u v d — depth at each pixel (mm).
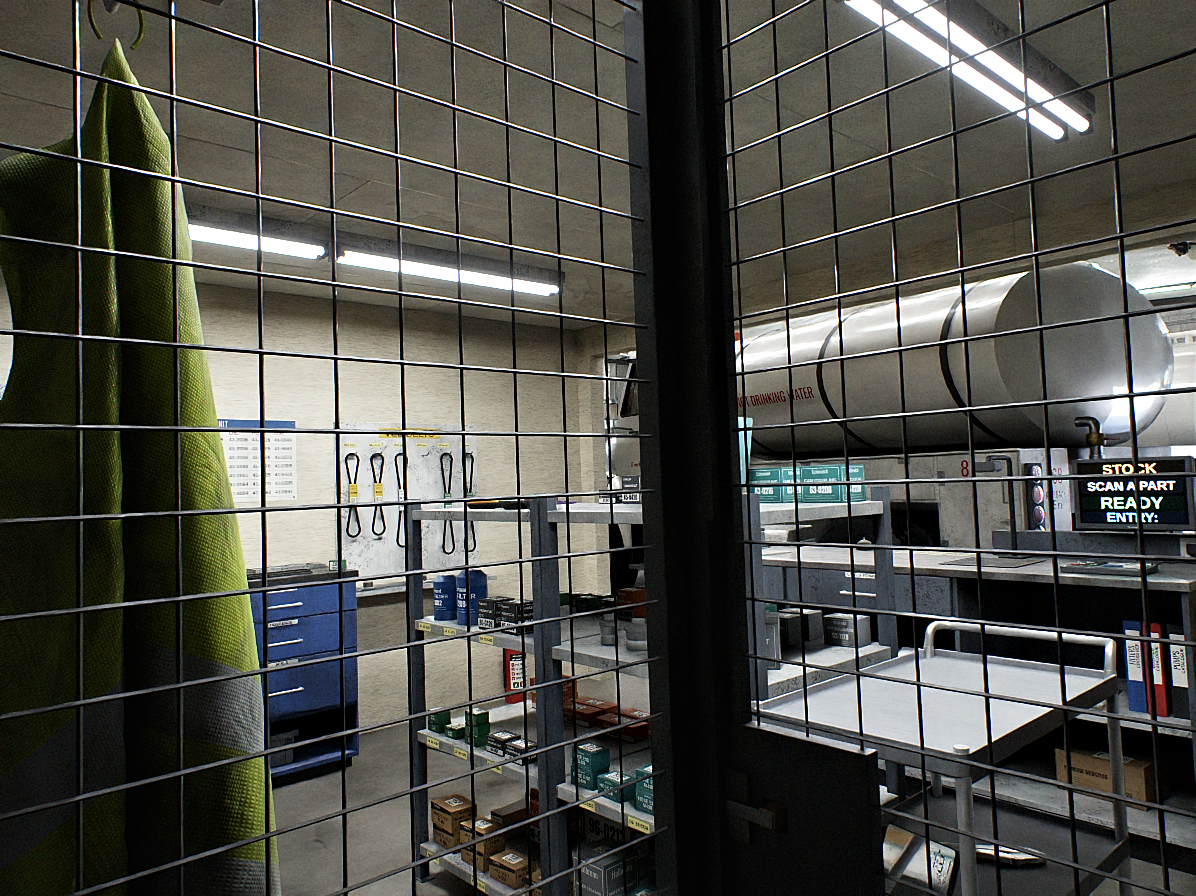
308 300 4536
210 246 3568
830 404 6536
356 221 3304
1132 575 2869
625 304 5032
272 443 4352
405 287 4411
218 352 4206
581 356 5769
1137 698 2928
